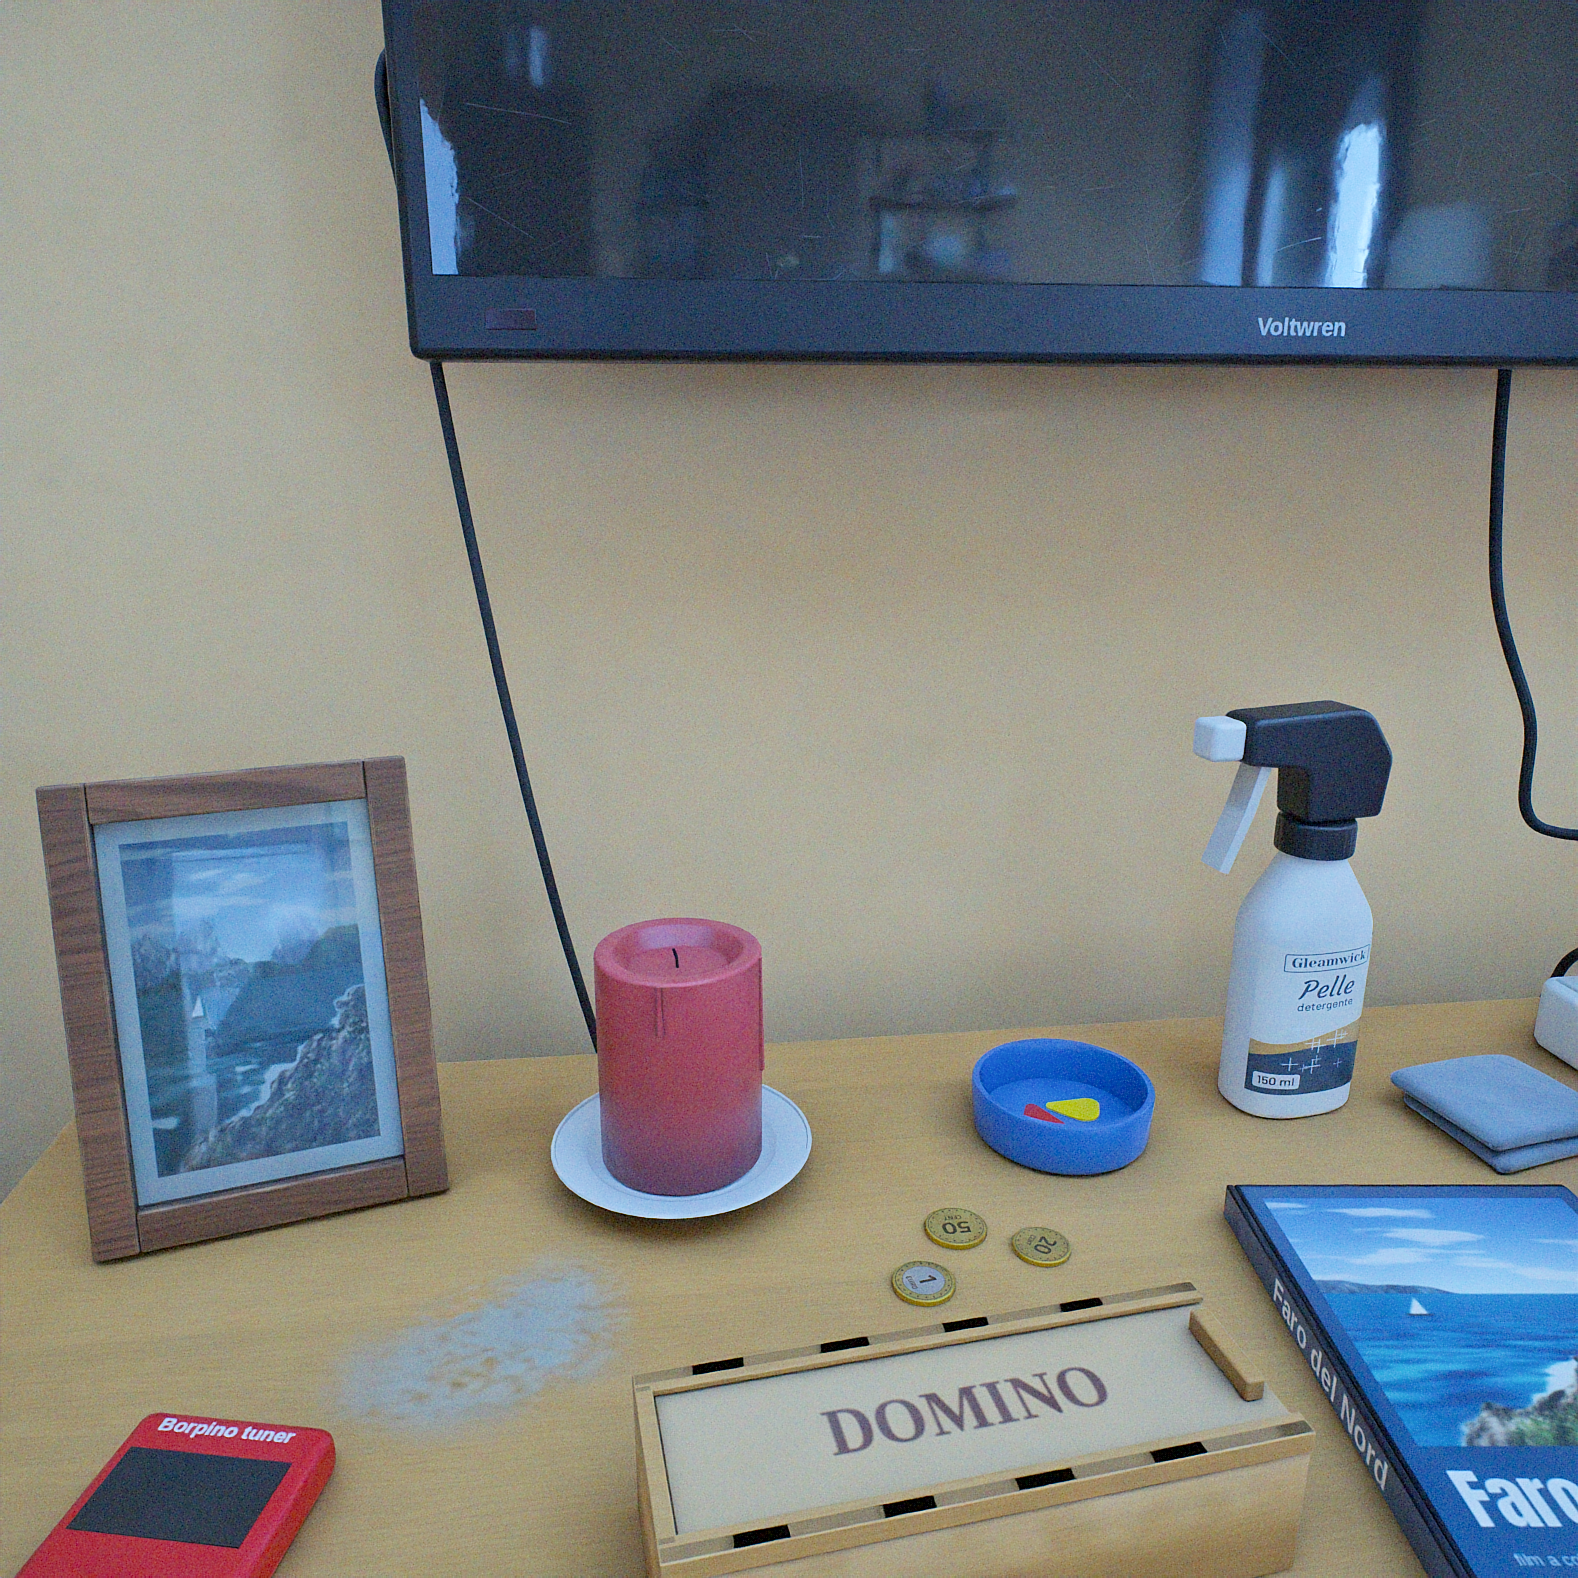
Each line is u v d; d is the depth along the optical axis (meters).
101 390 0.546
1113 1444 0.320
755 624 0.611
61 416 0.547
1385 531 0.639
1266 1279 0.441
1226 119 0.480
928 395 0.591
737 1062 0.477
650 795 0.629
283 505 0.569
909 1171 0.514
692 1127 0.473
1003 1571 0.308
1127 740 0.653
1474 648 0.664
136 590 0.571
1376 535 0.639
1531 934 0.719
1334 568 0.641
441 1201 0.494
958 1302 0.436
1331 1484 0.360
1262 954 0.534
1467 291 0.511
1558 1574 0.316
